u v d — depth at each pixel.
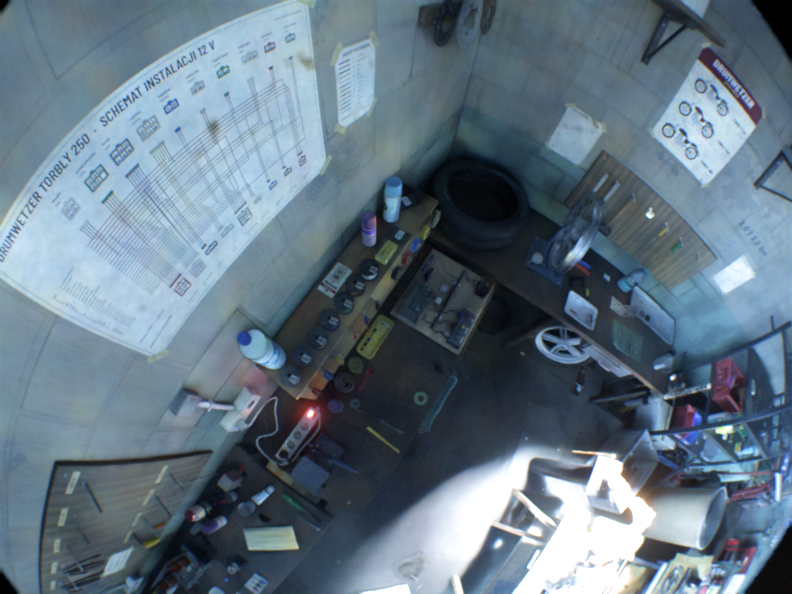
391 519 1.633
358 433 1.133
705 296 1.053
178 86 0.247
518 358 2.122
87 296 0.267
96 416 0.336
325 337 0.889
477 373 2.074
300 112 0.483
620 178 1.074
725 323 0.986
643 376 1.219
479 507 1.661
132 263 0.329
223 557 0.812
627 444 1.515
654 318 1.369
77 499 0.262
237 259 0.574
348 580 1.402
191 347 0.559
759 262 0.573
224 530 0.876
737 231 0.651
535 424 1.909
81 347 0.279
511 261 1.484
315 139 0.575
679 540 0.779
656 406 1.574
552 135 1.184
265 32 0.296
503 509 1.644
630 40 0.535
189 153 0.330
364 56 0.518
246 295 0.674
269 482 0.998
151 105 0.231
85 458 0.310
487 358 2.121
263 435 1.102
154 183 0.303
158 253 0.371
